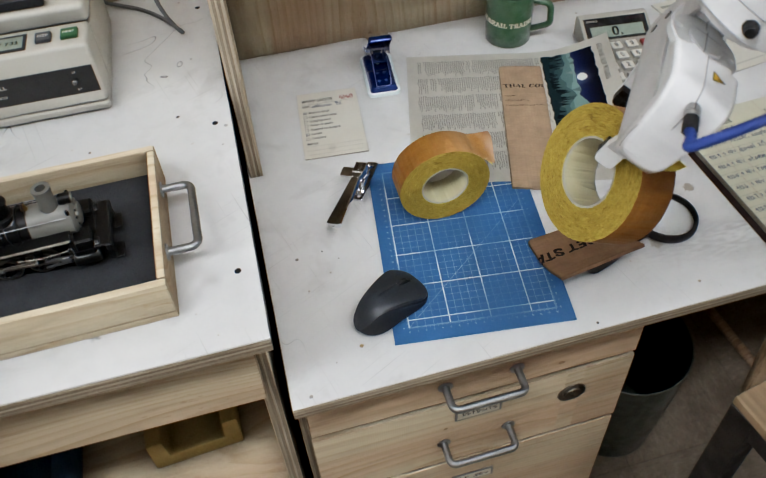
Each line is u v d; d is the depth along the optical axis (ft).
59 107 3.115
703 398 5.383
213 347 2.367
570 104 3.876
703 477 3.168
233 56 3.074
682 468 5.035
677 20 1.915
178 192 2.843
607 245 3.140
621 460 5.083
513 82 4.000
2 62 2.906
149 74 3.356
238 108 3.262
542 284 3.087
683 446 5.140
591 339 2.985
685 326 4.673
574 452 3.999
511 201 3.412
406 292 2.954
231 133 3.068
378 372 2.836
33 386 2.287
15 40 2.966
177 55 3.450
